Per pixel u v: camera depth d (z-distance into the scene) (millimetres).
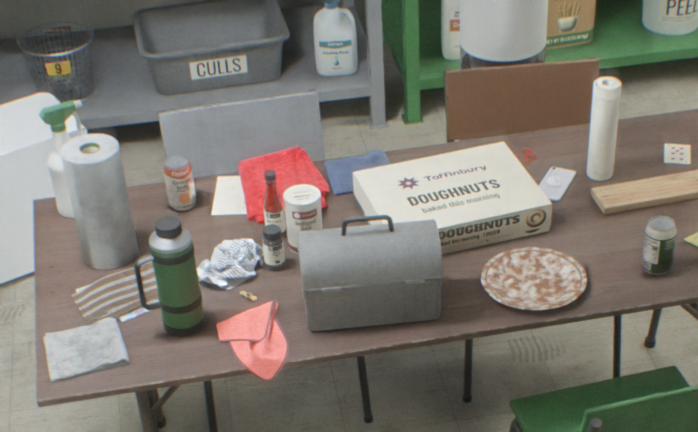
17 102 4186
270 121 3511
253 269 2977
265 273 2989
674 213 3122
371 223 3096
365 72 4868
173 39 4975
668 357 3868
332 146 4806
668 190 3159
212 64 4724
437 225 2979
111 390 2705
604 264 2978
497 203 3038
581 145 3361
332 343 2795
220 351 2786
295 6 5311
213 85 4789
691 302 2886
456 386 3799
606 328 3977
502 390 3780
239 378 3852
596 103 3110
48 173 4076
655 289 2904
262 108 3491
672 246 2895
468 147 3370
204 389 3521
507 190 3078
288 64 4932
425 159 3189
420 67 4885
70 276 3002
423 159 3190
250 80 4811
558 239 3056
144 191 3259
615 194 3153
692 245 3023
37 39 4778
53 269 3024
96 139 2908
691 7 4951
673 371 3117
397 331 2819
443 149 3366
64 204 3155
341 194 3219
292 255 3038
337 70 4832
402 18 4690
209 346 2800
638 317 4012
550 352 3900
